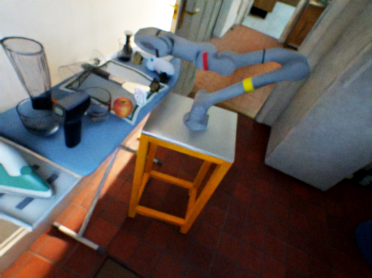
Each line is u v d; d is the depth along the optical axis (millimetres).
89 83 883
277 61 739
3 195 571
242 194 1791
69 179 633
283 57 725
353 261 1649
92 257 1271
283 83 2124
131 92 874
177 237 1450
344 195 2046
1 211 548
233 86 826
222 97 850
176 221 1375
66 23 813
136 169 1064
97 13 929
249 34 4263
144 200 1563
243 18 4485
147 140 905
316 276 1507
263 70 3380
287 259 1527
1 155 499
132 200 1287
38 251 1241
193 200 1496
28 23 702
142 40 746
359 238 1732
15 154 513
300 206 1847
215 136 953
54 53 820
